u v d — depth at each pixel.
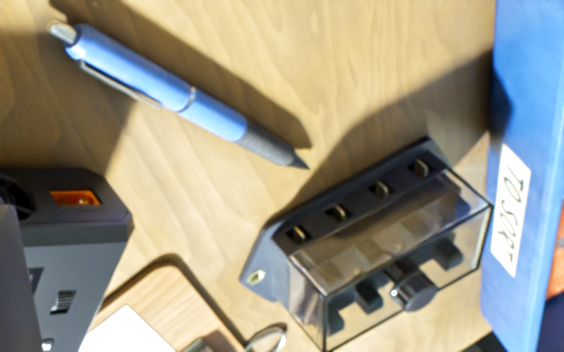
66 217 0.255
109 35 0.252
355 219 0.350
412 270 0.347
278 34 0.281
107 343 0.359
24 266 0.134
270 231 0.353
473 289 0.489
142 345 0.371
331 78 0.308
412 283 0.345
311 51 0.294
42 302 0.267
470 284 0.483
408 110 0.342
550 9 0.280
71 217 0.255
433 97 0.343
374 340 0.480
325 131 0.328
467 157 0.386
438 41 0.319
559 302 0.499
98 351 0.360
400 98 0.334
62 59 0.251
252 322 0.407
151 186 0.307
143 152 0.293
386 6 0.294
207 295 0.373
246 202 0.338
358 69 0.311
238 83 0.289
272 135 0.306
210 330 0.388
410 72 0.325
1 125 0.258
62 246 0.252
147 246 0.331
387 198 0.352
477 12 0.317
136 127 0.283
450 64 0.332
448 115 0.356
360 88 0.319
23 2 0.232
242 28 0.273
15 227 0.130
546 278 0.393
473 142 0.379
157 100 0.267
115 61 0.247
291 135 0.321
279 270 0.365
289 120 0.314
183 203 0.322
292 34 0.284
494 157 0.378
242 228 0.349
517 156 0.356
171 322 0.369
